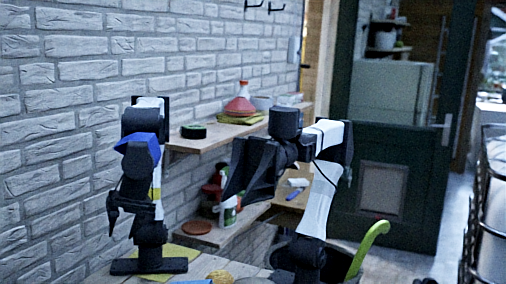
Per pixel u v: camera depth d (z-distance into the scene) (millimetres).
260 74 2259
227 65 1930
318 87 3714
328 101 3724
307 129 1052
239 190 852
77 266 1300
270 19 2268
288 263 1746
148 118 933
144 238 1196
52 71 1120
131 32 1362
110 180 1367
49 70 1112
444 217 4504
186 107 1691
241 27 1998
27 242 1131
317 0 3626
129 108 951
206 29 1740
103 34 1261
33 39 1060
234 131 1681
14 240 1093
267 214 2187
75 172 1237
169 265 1265
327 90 3709
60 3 1117
